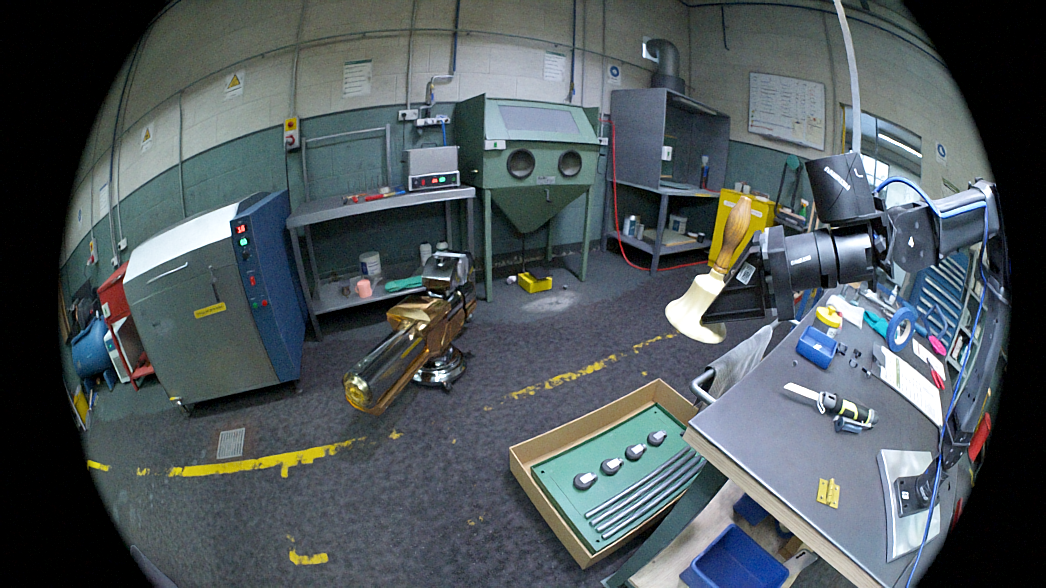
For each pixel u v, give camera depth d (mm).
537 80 2407
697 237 3404
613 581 714
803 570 567
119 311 692
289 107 1541
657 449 1237
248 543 603
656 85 2719
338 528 841
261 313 1152
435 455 1237
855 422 305
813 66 1683
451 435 1344
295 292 1688
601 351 1943
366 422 1348
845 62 1282
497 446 1309
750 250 255
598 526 920
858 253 184
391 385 1191
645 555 562
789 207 2602
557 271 3009
